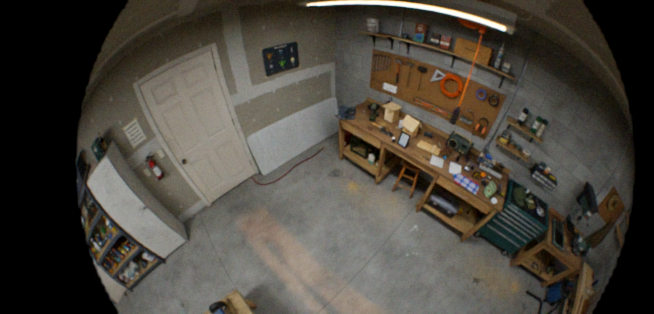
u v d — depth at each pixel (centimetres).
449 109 206.8
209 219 219.5
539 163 152.0
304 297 167.0
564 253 112.0
